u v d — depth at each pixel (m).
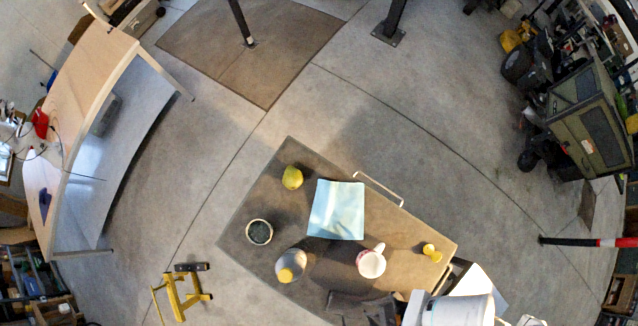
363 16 1.870
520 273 1.381
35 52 0.684
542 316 1.239
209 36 1.834
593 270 1.255
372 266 0.691
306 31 1.815
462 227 1.488
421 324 0.372
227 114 1.667
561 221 1.455
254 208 0.743
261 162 1.591
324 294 0.685
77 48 0.931
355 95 1.691
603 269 1.216
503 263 1.413
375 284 0.691
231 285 1.415
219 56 1.775
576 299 1.205
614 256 1.215
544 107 1.197
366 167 1.582
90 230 1.235
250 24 1.848
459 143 1.617
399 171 1.575
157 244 1.461
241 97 1.694
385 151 1.604
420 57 1.775
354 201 0.743
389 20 1.606
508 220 1.486
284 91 1.697
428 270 0.696
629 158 0.390
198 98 1.701
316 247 0.718
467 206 1.519
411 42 1.810
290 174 0.703
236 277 1.429
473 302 0.312
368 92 1.696
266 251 0.715
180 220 1.504
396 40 1.799
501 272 1.397
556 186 1.533
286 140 0.792
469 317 0.294
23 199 1.012
